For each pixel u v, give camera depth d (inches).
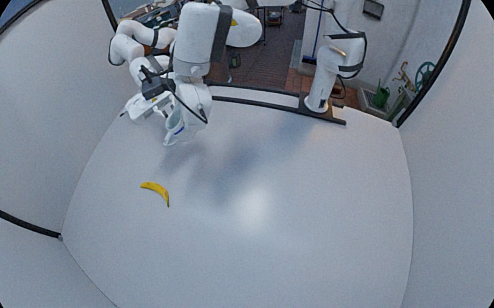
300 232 19.02
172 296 15.11
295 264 17.01
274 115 28.90
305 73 83.74
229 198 21.96
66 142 20.26
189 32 7.33
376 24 40.18
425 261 10.21
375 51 52.65
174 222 20.51
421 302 6.26
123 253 17.82
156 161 25.65
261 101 29.83
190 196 22.35
